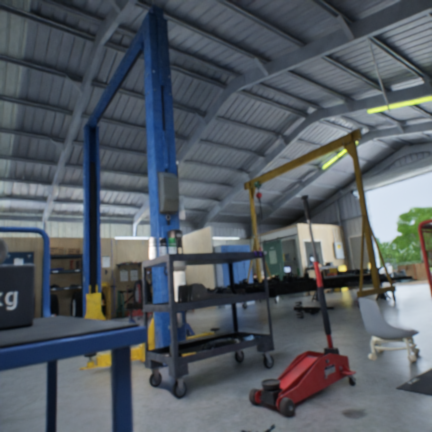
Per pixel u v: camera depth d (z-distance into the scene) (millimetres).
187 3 4779
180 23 5218
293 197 13101
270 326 2701
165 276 3387
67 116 7067
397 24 4321
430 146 11543
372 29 4553
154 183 3568
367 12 4677
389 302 6866
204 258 2450
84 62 6074
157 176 3569
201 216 13249
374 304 2594
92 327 668
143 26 4082
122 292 10611
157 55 3914
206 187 11297
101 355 3124
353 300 8206
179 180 10376
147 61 3919
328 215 15093
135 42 4459
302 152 10960
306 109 9003
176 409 1968
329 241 13595
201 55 6371
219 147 9331
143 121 7817
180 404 2046
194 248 11385
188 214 12780
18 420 2046
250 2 4688
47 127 7192
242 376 2523
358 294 6174
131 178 9685
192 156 9547
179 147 9034
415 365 2362
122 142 8227
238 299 2564
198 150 9332
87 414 2032
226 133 8985
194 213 12903
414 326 3878
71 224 10611
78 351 568
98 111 5994
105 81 6579
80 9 5115
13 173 8194
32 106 6532
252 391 1916
